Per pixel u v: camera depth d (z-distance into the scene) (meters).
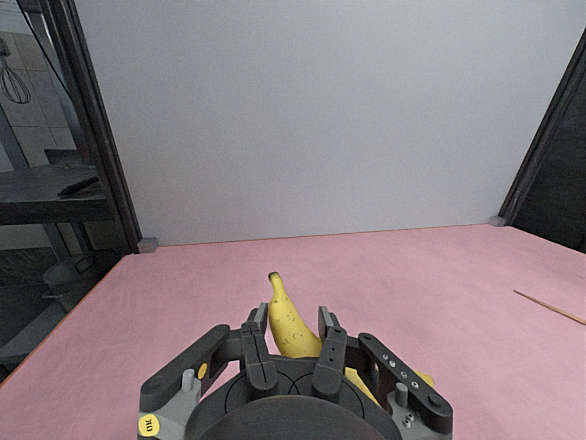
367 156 0.668
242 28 0.482
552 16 0.607
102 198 0.633
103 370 0.320
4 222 0.630
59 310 1.019
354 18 0.516
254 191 0.642
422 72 0.598
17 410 0.273
